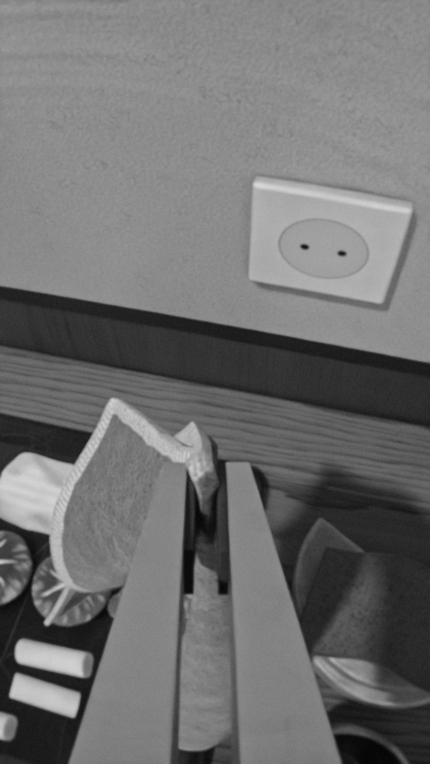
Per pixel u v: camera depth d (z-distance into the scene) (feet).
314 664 1.474
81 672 1.476
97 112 1.133
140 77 1.050
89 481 0.655
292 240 1.263
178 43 0.980
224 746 1.454
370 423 1.824
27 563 1.573
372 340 1.545
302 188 1.156
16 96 1.133
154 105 1.096
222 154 1.162
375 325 1.493
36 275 1.612
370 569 1.370
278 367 1.739
